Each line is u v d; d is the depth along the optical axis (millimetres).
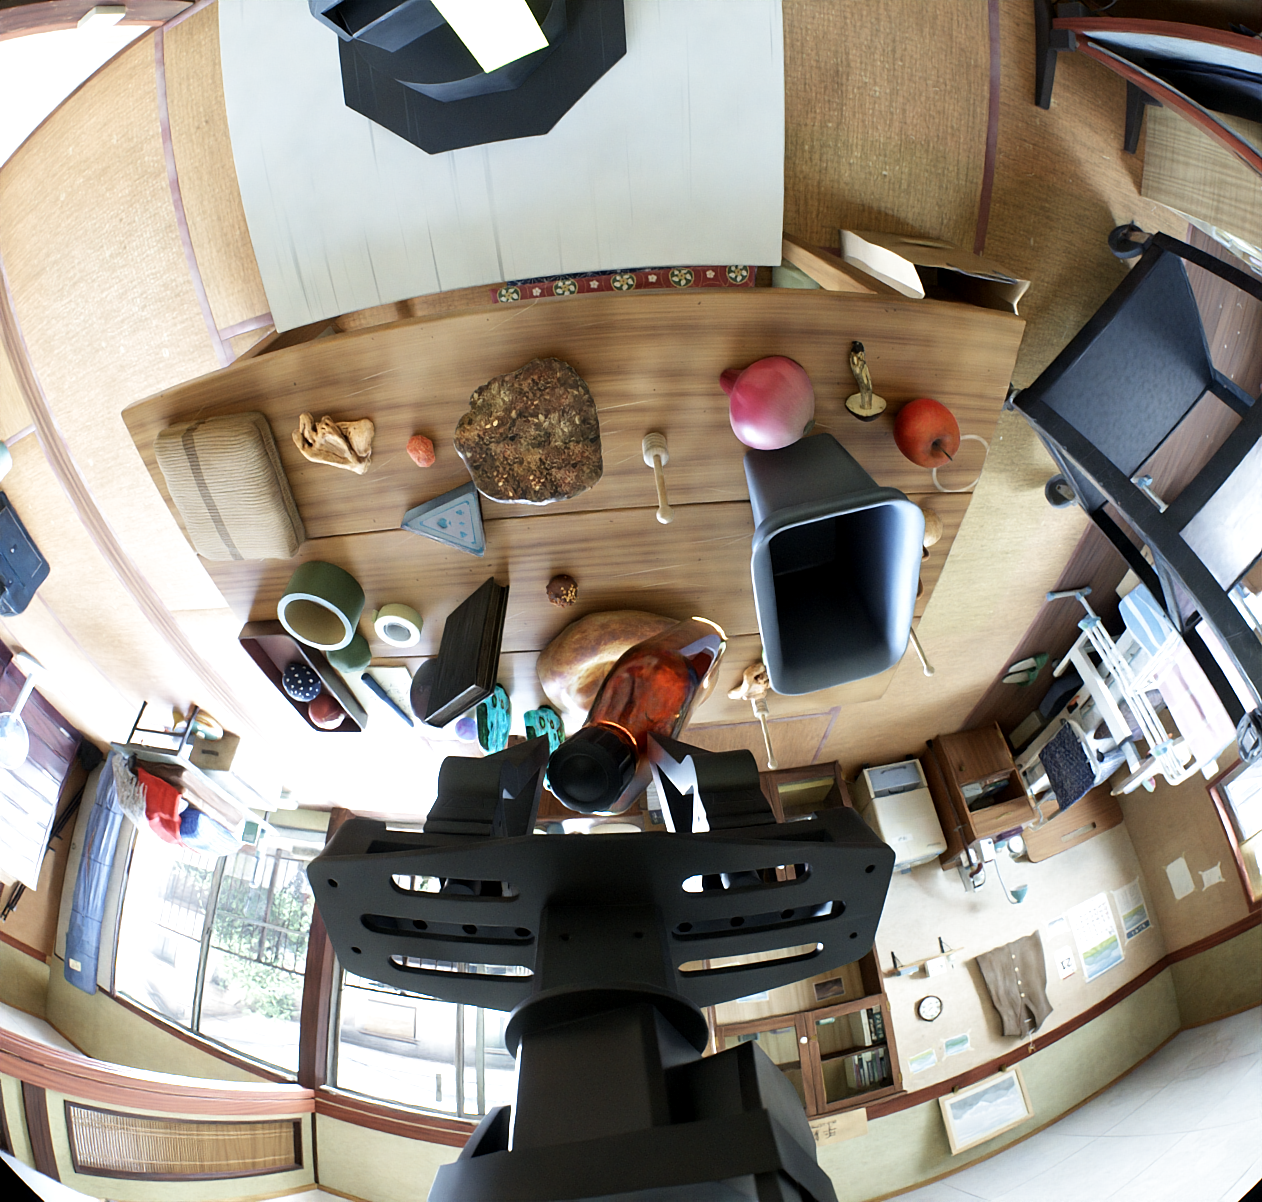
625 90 272
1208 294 843
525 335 380
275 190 281
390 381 393
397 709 694
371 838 119
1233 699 689
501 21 167
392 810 2704
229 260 800
